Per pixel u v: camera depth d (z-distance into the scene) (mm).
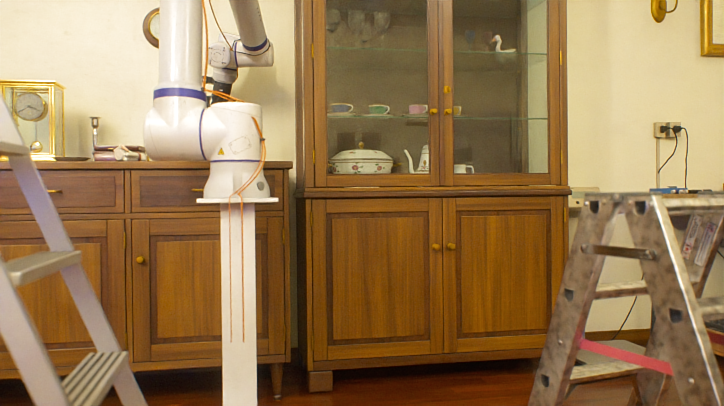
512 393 2485
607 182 3193
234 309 1921
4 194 2220
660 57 3241
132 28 2781
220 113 1895
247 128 1903
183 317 2336
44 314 2250
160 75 1943
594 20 3174
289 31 2904
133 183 2299
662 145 3246
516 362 2938
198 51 1969
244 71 2869
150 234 2311
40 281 2247
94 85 2755
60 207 2254
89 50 2750
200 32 1984
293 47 2907
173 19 1935
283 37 2899
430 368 2853
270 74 2890
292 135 2909
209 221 2348
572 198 3046
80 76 2745
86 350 2274
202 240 2351
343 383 2641
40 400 983
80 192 2264
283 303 2399
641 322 3232
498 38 2866
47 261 1152
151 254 2319
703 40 3259
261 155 1955
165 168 2306
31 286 2242
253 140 1917
